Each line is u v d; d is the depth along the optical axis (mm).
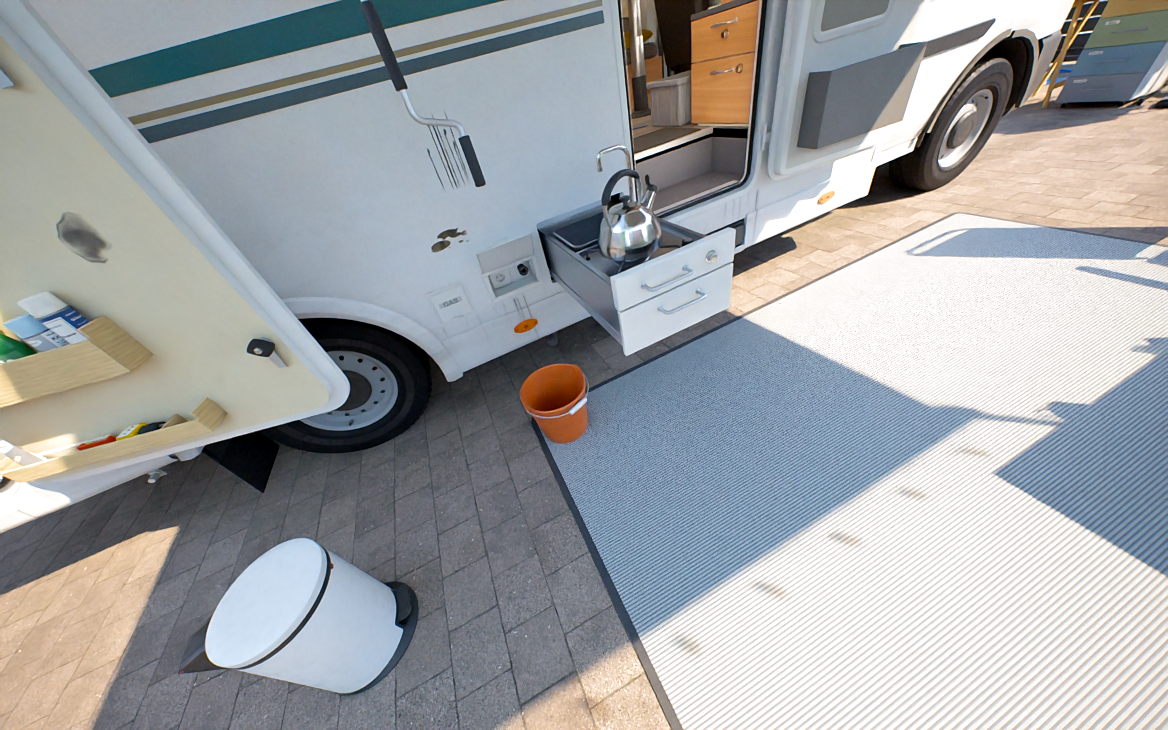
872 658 831
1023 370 1301
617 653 942
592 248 1156
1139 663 741
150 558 1525
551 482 1379
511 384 1883
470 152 879
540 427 1484
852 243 2202
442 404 1882
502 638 1024
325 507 1528
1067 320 1425
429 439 1704
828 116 1362
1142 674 729
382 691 990
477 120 1095
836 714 778
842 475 1158
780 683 832
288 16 841
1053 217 1959
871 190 2704
